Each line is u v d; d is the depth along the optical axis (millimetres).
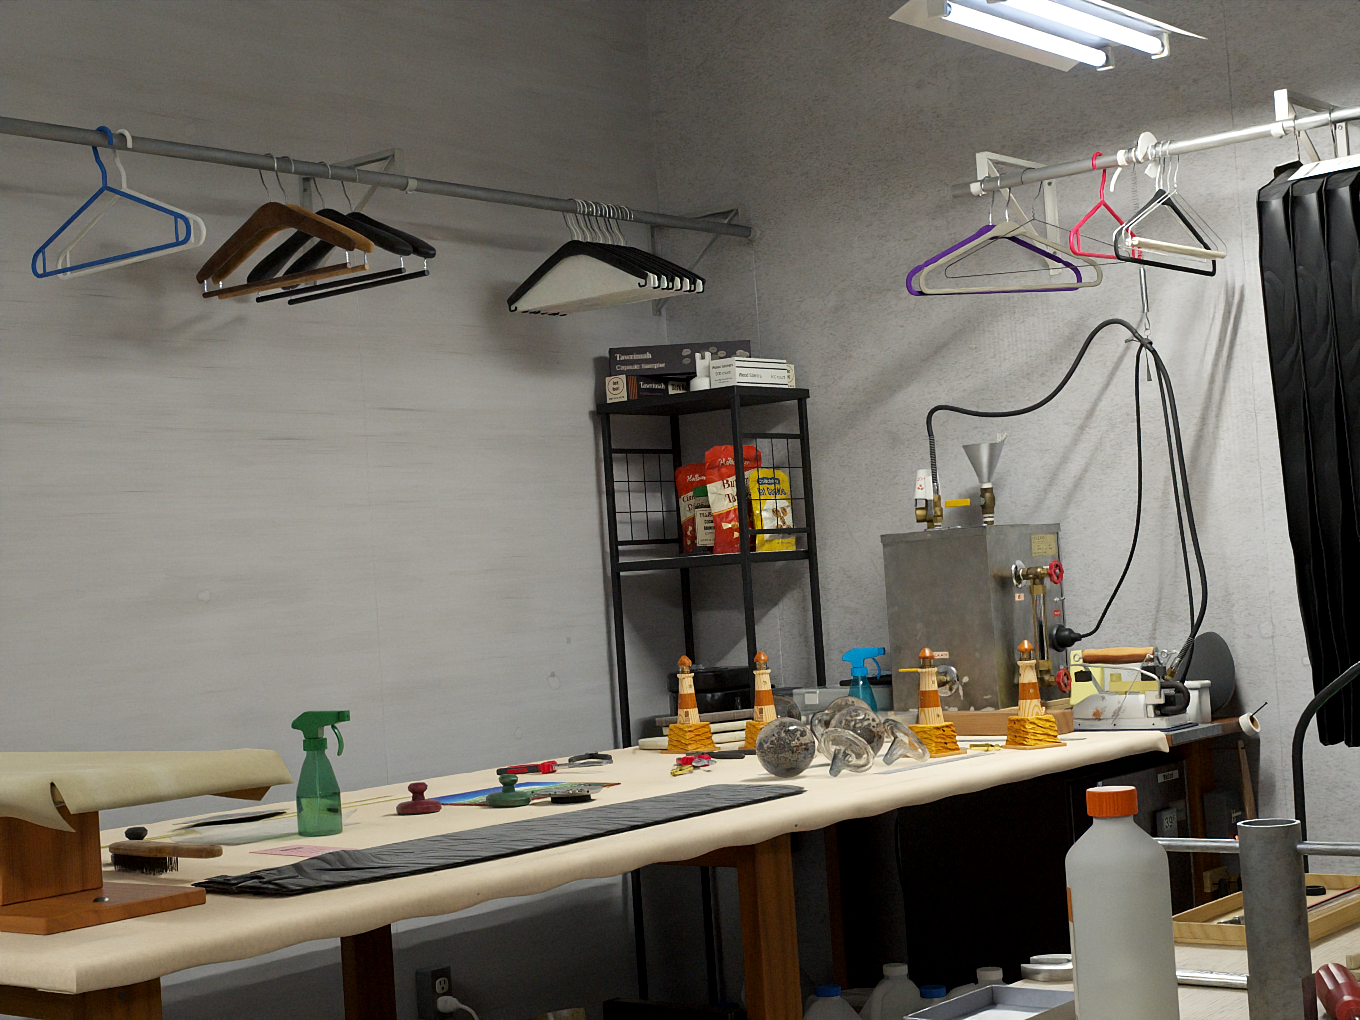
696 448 5167
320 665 4275
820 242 4927
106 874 2821
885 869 4837
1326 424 3587
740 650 5090
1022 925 4024
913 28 4759
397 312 4515
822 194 4921
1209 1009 1629
